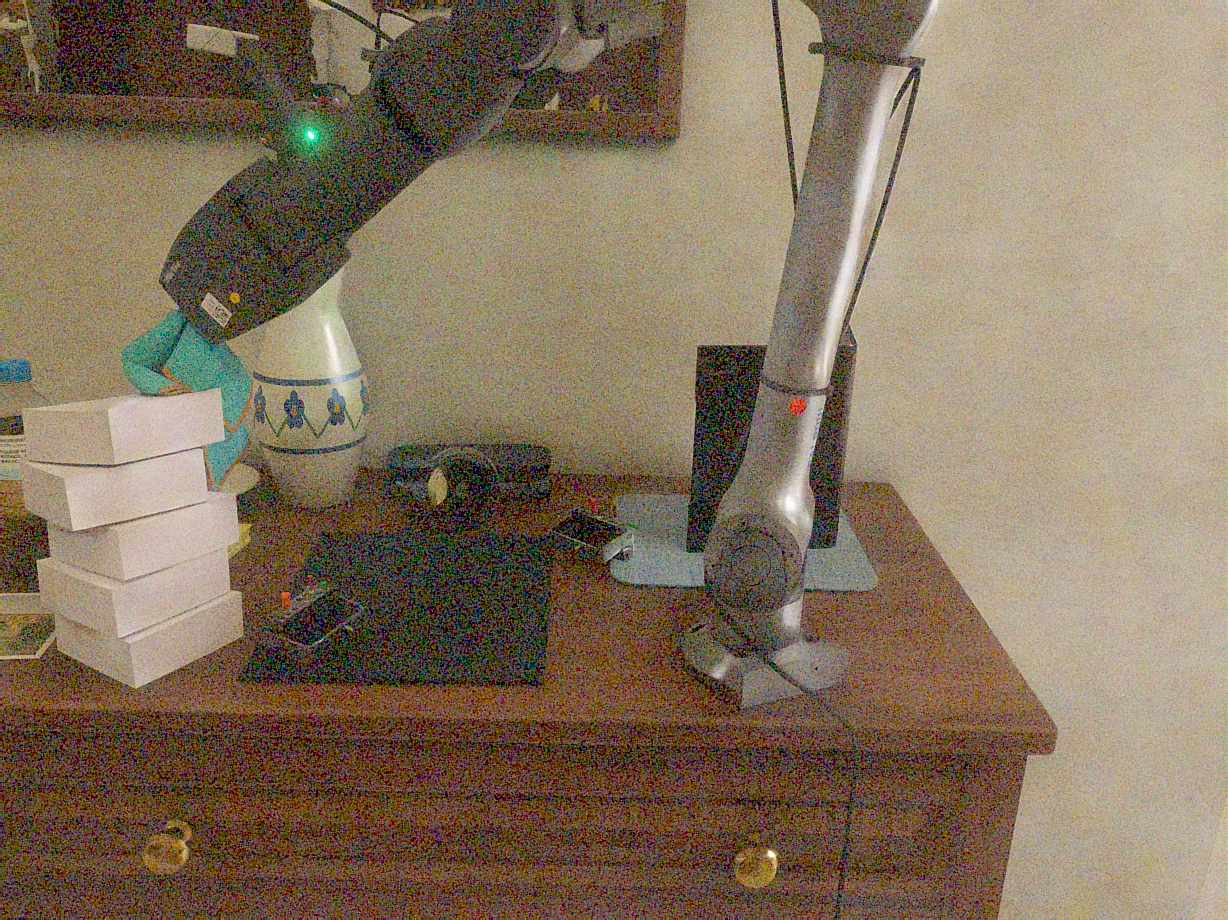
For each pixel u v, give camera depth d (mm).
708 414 923
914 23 603
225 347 796
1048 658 1243
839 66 624
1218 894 1356
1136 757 1288
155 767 745
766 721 723
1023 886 1351
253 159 1054
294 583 880
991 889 783
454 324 1109
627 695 744
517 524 1021
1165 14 1013
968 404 1140
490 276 1093
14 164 1054
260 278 742
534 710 723
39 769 745
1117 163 1059
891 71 621
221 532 766
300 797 762
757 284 1097
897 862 781
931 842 778
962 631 848
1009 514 1182
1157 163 1059
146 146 1049
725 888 782
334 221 734
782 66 693
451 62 682
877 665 794
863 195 660
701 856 778
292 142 760
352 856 780
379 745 740
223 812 761
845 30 612
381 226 1076
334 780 749
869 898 785
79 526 689
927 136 1049
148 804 761
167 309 1103
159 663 743
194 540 749
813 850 772
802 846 771
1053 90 1036
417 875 778
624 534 936
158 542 725
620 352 1120
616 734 724
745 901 786
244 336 1112
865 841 770
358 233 1078
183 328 799
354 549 946
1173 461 1163
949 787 753
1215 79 1033
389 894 782
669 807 766
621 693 746
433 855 779
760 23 1014
